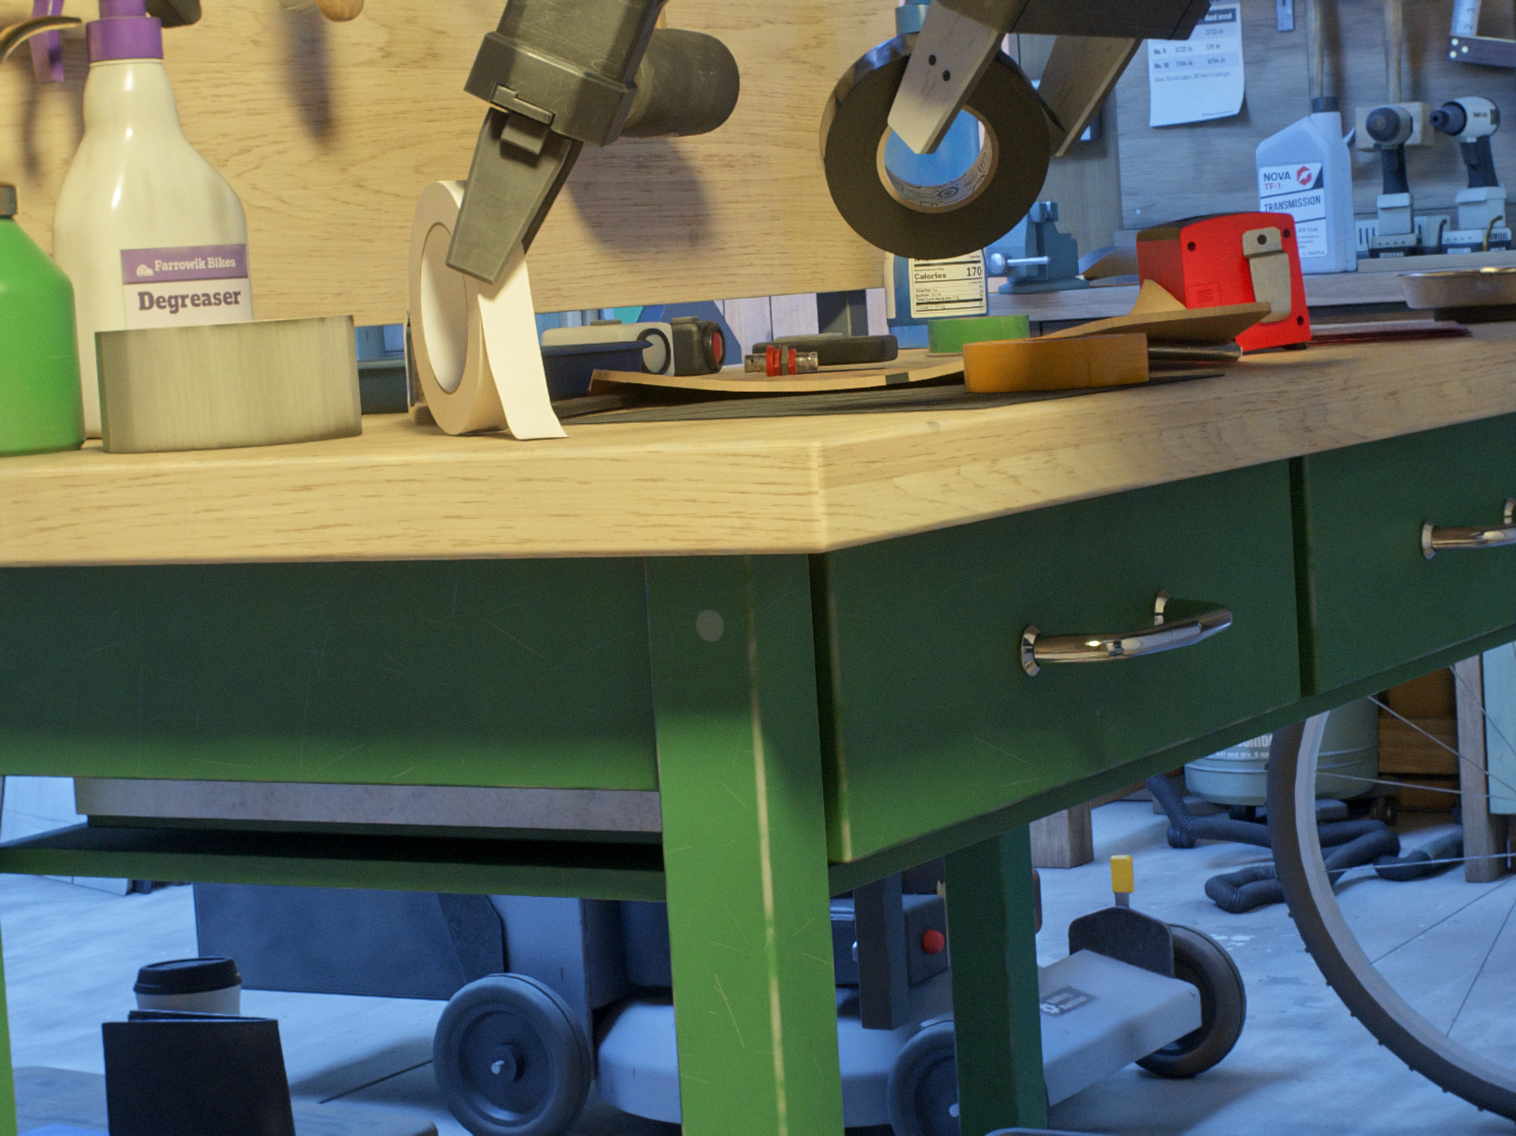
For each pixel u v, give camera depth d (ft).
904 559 4.319
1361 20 18.942
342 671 4.363
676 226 6.868
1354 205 19.070
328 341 4.561
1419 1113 12.605
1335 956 12.410
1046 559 4.657
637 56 4.328
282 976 13.777
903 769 4.309
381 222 6.048
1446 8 18.697
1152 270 5.647
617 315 30.671
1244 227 5.608
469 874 4.435
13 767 4.658
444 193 4.354
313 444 4.455
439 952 13.376
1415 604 5.847
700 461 3.844
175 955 17.267
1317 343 5.903
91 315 5.094
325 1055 14.753
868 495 3.862
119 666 4.546
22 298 4.672
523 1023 12.829
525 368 4.248
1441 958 15.265
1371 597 5.674
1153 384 4.598
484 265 4.227
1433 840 17.449
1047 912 16.924
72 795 19.740
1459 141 17.603
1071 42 4.086
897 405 4.417
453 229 4.331
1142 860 18.196
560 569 4.182
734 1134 4.100
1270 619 5.312
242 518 4.175
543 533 3.959
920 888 12.639
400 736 4.328
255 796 4.644
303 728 4.404
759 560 4.033
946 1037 11.868
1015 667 4.575
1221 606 4.847
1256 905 16.714
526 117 4.177
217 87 5.676
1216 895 16.634
